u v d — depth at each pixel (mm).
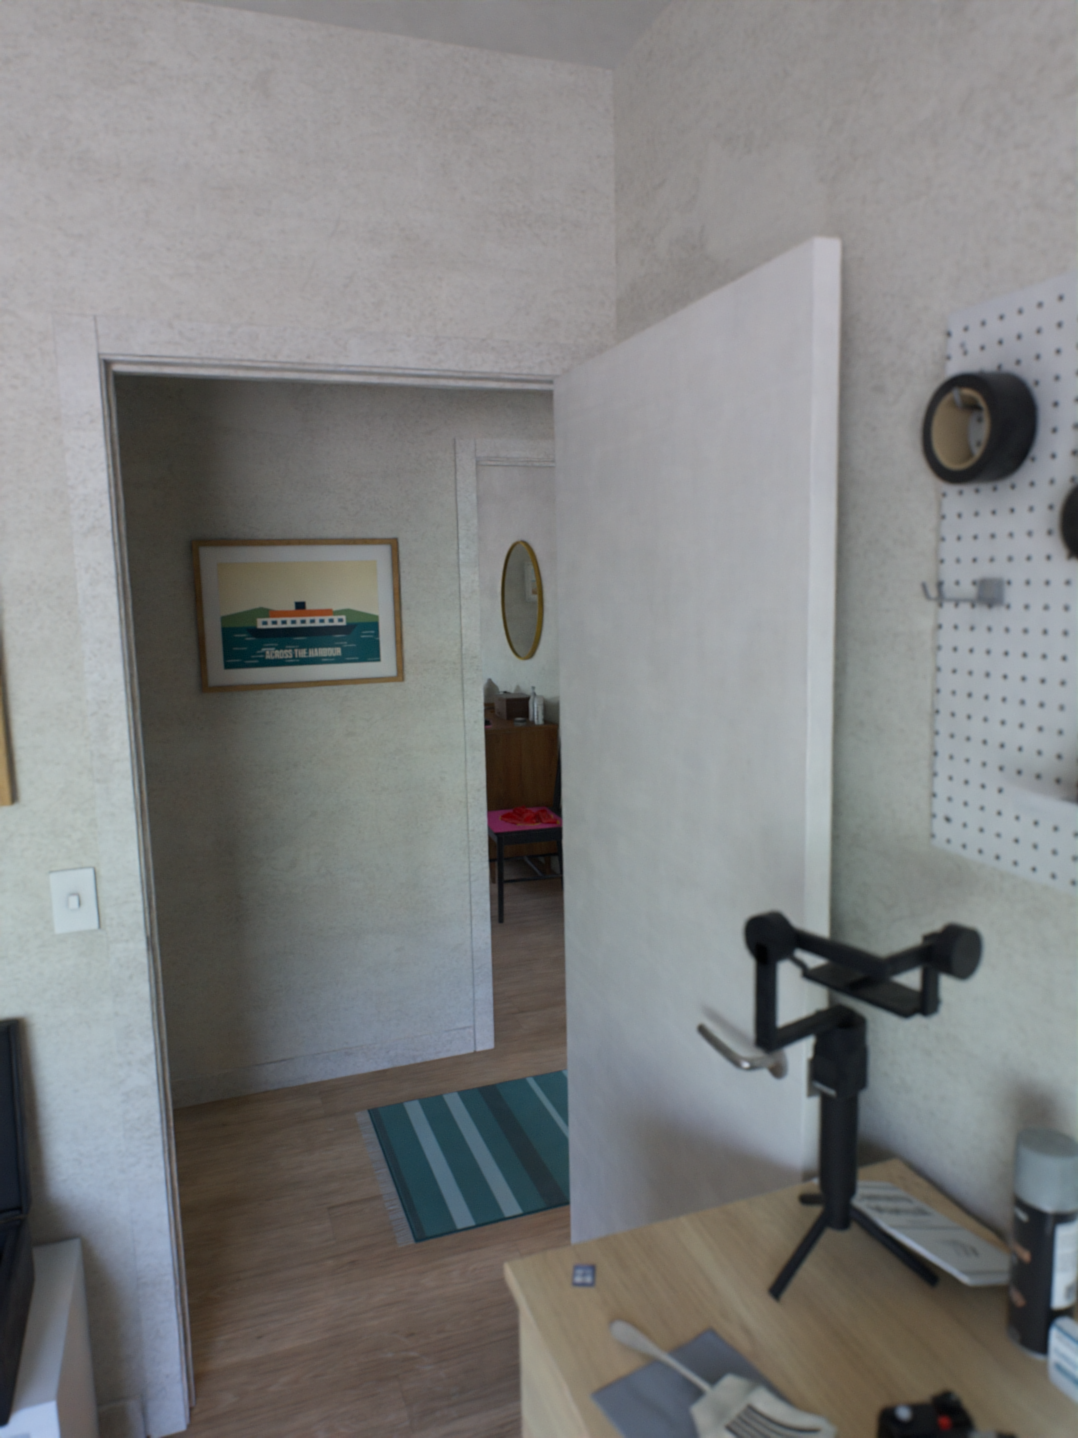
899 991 1028
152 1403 1935
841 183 1320
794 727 1256
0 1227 1694
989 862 1124
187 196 1710
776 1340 1011
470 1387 2053
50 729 1740
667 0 1704
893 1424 821
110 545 1724
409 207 1838
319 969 3293
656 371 1541
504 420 3279
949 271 1151
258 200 1749
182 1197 2713
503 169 1888
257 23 1714
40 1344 1587
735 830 1412
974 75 1097
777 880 1318
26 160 1624
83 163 1652
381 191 1818
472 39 1813
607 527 1757
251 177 1741
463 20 1751
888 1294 1072
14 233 1630
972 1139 1213
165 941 3114
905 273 1219
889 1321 1033
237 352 1755
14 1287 1545
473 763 3374
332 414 3090
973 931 950
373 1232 2549
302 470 3080
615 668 1766
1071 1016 1061
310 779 3206
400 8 1710
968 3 1098
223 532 3024
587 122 1932
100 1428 1905
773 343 1242
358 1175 2795
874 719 1332
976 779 1134
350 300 1823
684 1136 1635
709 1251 1147
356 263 1818
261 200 1751
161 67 1673
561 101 1910
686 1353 996
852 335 1320
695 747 1507
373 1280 2374
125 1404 1917
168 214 1704
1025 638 1054
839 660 1395
